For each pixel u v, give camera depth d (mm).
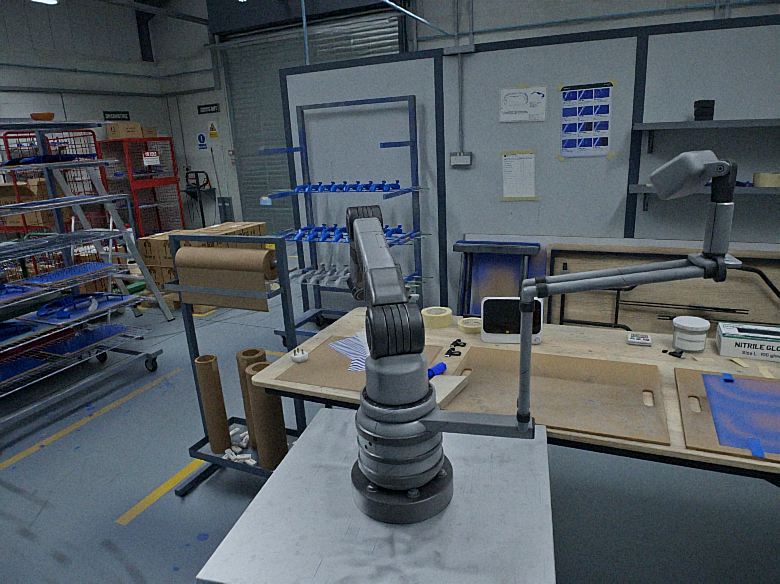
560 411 1305
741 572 1654
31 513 2123
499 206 3410
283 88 3792
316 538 902
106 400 3116
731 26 2619
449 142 3419
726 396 1323
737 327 1617
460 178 3461
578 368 1537
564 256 3262
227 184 8760
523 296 787
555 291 772
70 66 7287
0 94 6453
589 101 3004
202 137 8728
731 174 688
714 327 2973
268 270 1886
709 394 1339
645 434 1182
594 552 1790
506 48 3103
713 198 711
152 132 8240
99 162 2955
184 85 8568
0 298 2618
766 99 2653
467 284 3453
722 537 1809
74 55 7325
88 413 2964
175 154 9057
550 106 3103
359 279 1360
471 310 3588
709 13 5457
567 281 807
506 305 1749
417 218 3556
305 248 4137
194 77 8438
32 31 6847
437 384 1450
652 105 2881
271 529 929
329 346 1832
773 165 2727
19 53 6616
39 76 6893
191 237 2017
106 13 7834
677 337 1629
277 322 4366
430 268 3746
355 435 1221
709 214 719
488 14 6374
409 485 928
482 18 6417
